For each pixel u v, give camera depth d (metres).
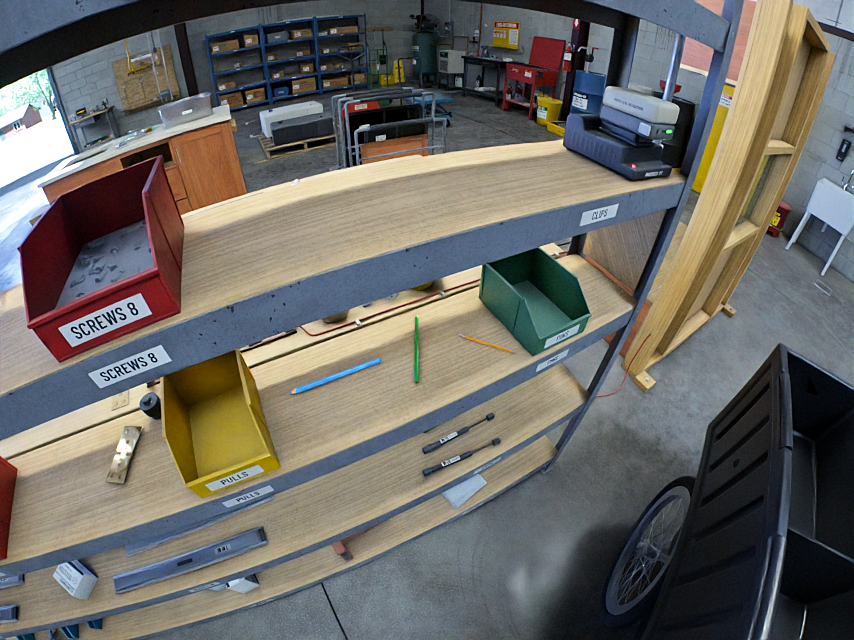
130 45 5.109
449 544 1.192
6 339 0.250
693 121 3.810
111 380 0.268
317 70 7.273
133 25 0.249
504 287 0.693
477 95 7.297
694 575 0.539
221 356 0.552
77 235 0.318
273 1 0.314
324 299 0.350
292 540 0.741
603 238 0.830
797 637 0.354
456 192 0.456
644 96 0.473
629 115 0.501
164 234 0.293
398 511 0.840
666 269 1.787
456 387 0.628
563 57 5.194
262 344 0.713
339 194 0.452
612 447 1.469
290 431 0.554
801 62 0.954
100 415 0.555
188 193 2.225
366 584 1.073
